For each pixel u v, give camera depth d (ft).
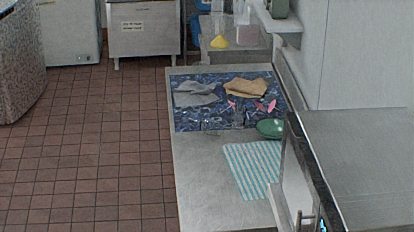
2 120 15.054
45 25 17.185
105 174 13.596
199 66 11.888
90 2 17.037
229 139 9.688
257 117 10.281
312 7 9.403
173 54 17.925
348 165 4.890
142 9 16.984
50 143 14.591
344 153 5.037
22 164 13.790
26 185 13.113
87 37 17.629
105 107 16.154
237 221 8.005
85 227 12.030
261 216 8.106
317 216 4.609
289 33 10.183
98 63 18.446
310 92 9.879
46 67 18.199
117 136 14.954
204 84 11.236
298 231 4.741
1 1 14.343
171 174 13.696
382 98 6.722
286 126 5.545
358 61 7.450
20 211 12.332
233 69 11.815
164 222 12.280
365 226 4.249
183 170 8.940
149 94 16.823
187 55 19.045
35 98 16.049
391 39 6.328
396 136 5.289
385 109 5.695
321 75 9.168
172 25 17.403
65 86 17.132
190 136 9.729
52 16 17.069
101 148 14.481
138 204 12.751
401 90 6.163
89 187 13.164
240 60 12.752
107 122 15.503
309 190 4.821
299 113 5.573
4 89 14.534
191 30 18.375
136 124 15.458
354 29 7.507
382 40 6.591
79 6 17.046
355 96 7.656
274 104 10.272
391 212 4.387
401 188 4.640
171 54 17.913
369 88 7.124
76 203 12.669
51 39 17.465
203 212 8.140
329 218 4.329
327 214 4.368
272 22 10.162
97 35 17.769
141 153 14.359
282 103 10.717
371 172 4.814
